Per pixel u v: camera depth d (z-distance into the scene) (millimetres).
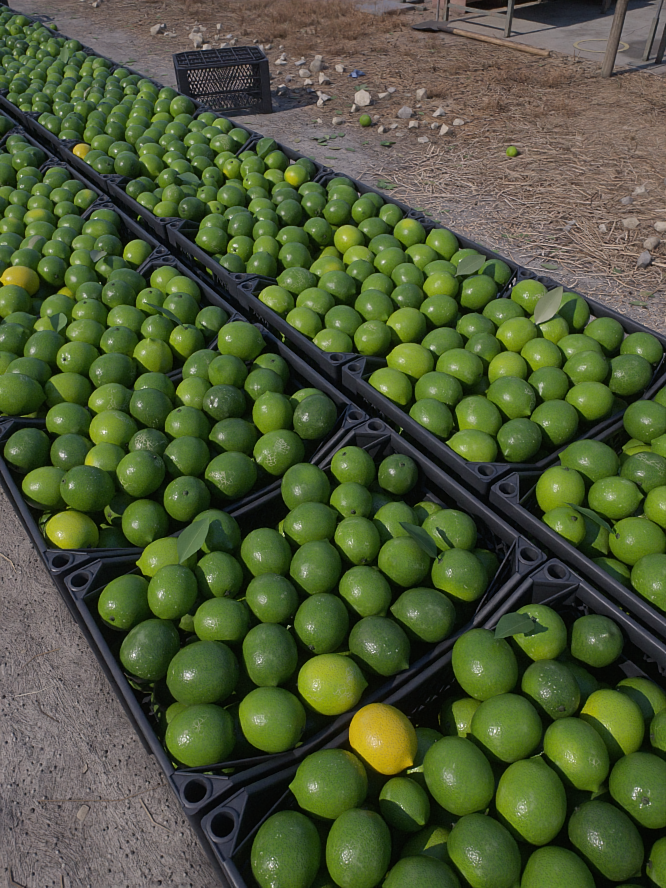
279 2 6464
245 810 665
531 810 638
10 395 1117
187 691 749
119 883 1131
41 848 1173
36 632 1488
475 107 4037
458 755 677
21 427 1121
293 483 973
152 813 1209
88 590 860
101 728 1325
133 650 781
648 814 640
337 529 910
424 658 822
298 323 1289
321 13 5970
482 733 707
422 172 3308
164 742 726
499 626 758
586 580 908
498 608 889
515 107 4014
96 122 2184
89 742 1306
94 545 951
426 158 3463
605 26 5421
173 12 6340
